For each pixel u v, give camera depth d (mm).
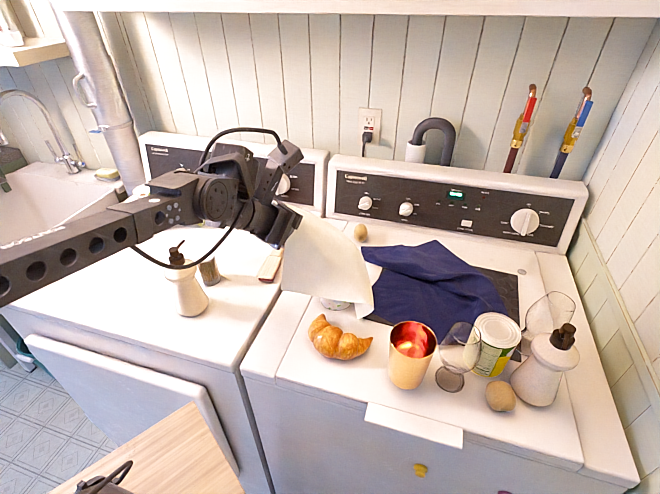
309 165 1094
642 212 694
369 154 1143
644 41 790
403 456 724
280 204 609
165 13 1071
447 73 942
